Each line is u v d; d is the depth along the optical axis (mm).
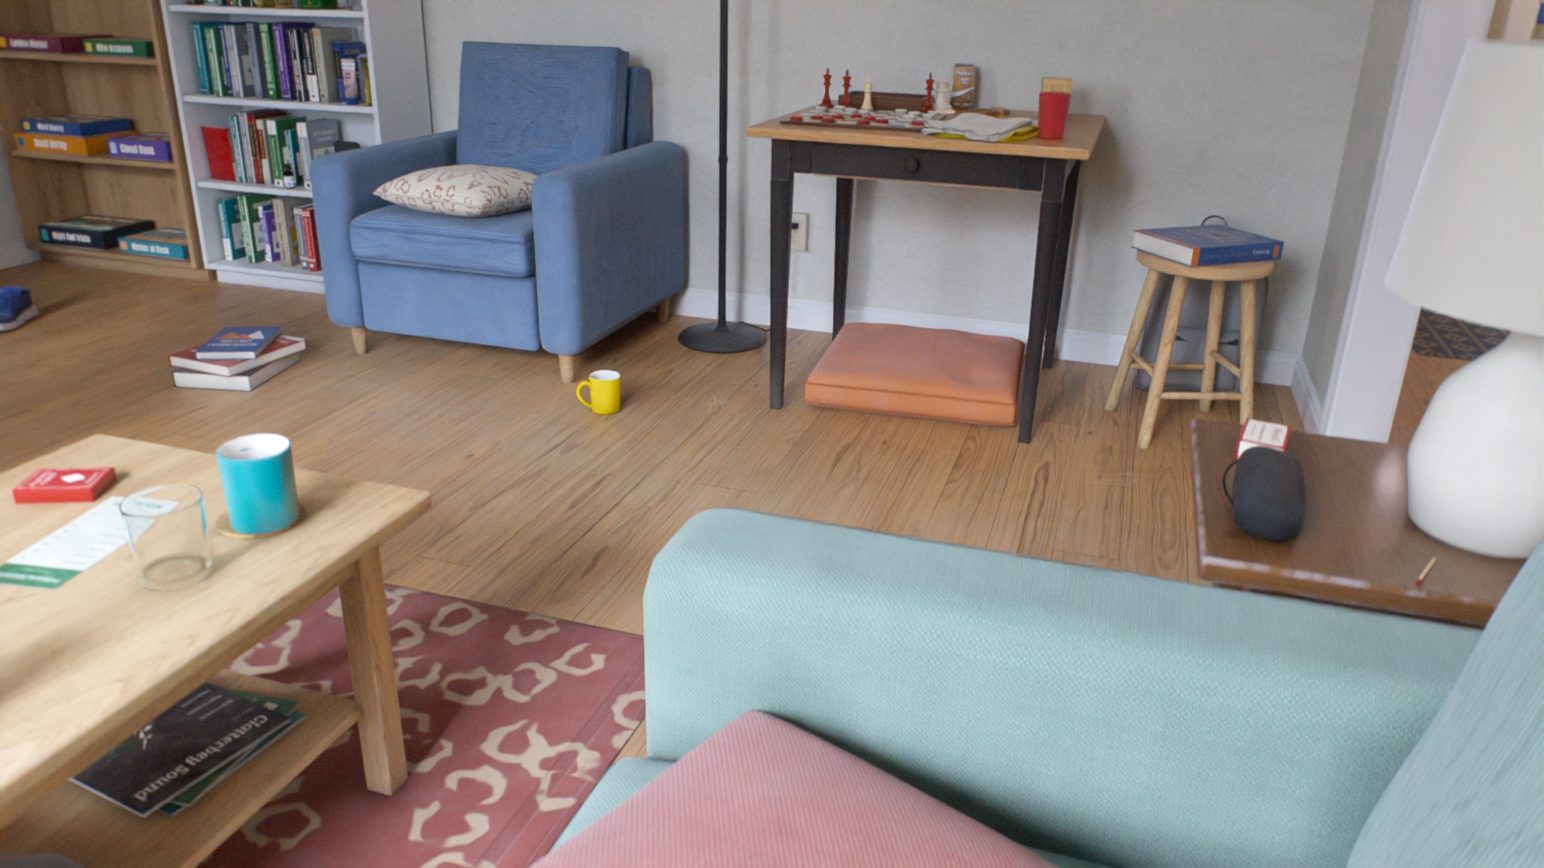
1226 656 821
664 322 3674
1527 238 837
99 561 1230
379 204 3184
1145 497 2493
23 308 3495
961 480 2554
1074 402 3059
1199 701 815
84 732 961
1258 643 829
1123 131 3147
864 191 3435
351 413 2846
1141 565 2196
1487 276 862
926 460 2657
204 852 1231
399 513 1364
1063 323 3389
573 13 3520
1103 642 839
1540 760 531
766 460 2633
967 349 3099
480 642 1875
